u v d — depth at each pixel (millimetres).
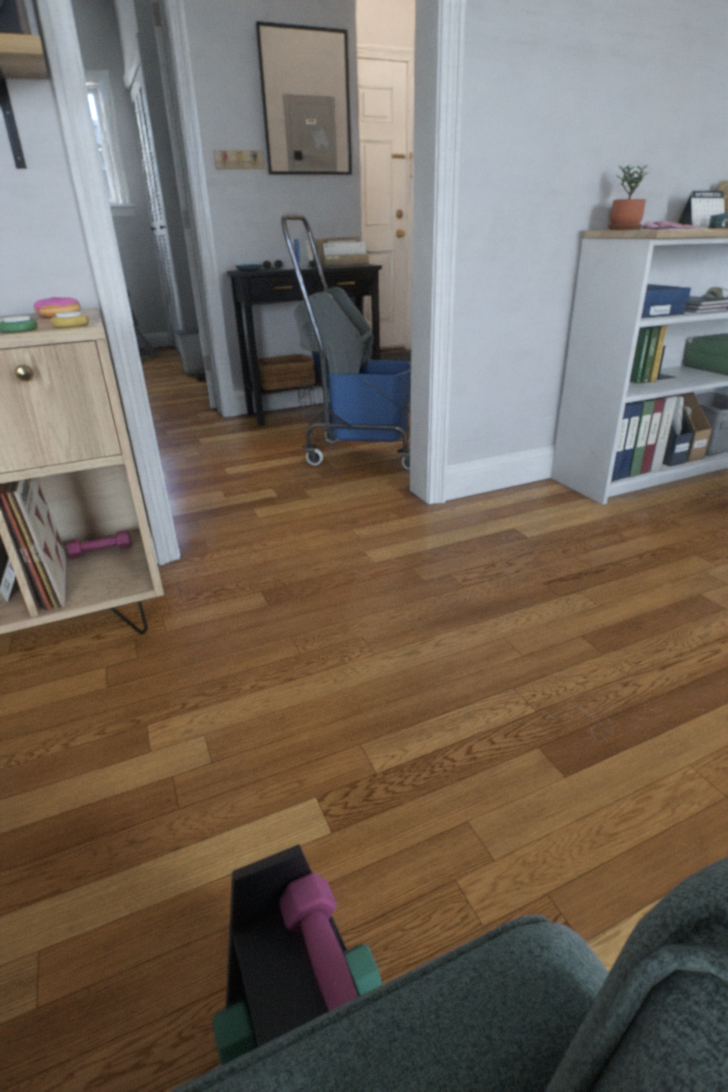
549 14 1659
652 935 168
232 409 3377
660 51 1843
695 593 1656
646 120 1929
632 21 1765
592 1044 186
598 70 1789
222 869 972
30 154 1332
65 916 908
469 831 1023
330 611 1629
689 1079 146
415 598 1675
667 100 1929
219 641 1522
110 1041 761
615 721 1239
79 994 811
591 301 2031
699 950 149
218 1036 568
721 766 1127
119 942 872
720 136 2075
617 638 1487
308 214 3107
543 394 2254
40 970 839
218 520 2165
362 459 2695
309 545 1974
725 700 1283
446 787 1106
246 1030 572
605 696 1306
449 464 2215
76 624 1605
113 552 1655
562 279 2065
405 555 1896
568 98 1790
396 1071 266
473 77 1652
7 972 837
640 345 2140
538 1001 289
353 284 3074
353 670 1408
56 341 1148
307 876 586
